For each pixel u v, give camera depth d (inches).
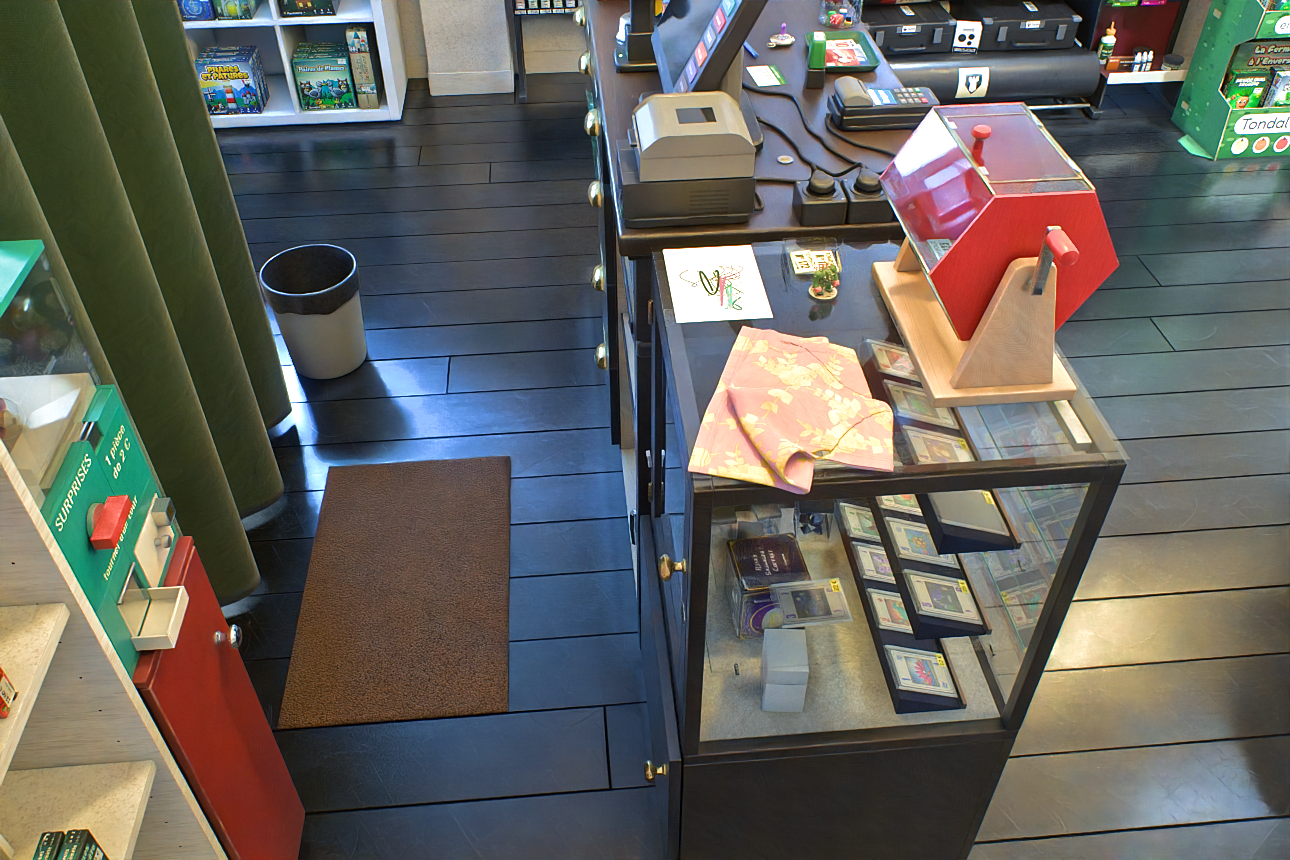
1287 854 73.87
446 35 162.13
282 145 155.45
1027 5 157.64
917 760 61.39
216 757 57.78
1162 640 87.67
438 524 97.68
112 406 49.10
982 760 62.01
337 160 151.83
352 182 147.00
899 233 61.83
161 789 53.42
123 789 50.39
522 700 83.65
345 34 165.92
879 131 70.24
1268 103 148.32
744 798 62.55
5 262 43.02
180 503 81.95
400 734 81.42
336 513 98.81
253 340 100.51
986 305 46.84
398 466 103.54
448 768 79.22
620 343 91.03
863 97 69.01
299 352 111.76
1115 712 82.51
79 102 62.93
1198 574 92.96
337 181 147.24
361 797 77.49
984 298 46.58
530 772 78.94
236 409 91.08
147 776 50.90
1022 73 153.77
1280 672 85.20
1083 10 156.96
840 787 62.65
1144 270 129.18
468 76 166.33
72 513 44.61
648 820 76.01
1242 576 92.76
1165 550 95.08
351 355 113.74
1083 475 46.80
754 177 59.63
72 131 63.23
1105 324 120.94
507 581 92.51
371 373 114.94
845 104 69.23
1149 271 129.10
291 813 71.22
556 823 75.90
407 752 80.25
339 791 77.86
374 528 97.35
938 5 157.90
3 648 42.03
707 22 63.14
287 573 93.65
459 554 94.90
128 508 47.37
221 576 87.98
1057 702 83.22
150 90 73.57
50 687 47.38
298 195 144.32
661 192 59.63
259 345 101.34
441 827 75.73
